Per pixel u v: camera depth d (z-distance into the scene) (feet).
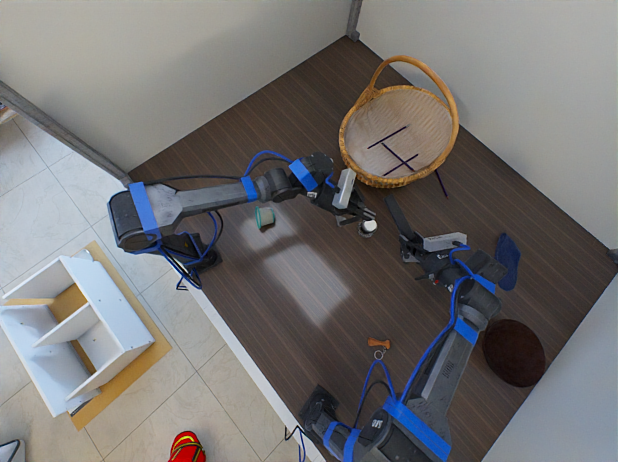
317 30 3.243
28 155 5.974
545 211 2.970
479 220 2.904
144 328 4.902
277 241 2.739
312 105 3.290
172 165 2.958
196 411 4.606
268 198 1.693
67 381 4.244
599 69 2.067
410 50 3.182
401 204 2.925
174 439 4.457
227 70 2.778
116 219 1.302
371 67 3.520
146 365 4.777
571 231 2.907
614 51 1.951
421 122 2.927
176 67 2.373
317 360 2.412
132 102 2.342
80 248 5.385
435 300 2.620
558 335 2.565
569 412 2.046
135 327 4.687
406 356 2.452
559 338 2.557
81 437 4.431
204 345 4.929
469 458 2.231
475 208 2.946
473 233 2.854
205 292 2.554
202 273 2.608
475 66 2.737
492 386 2.405
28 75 1.731
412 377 1.213
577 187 2.718
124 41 1.950
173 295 5.178
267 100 3.286
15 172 5.835
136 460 4.365
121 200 1.314
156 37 2.076
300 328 2.489
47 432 4.433
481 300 1.411
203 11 2.167
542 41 2.218
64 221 5.543
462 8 2.506
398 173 2.909
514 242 2.769
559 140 2.577
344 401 2.321
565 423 2.005
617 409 1.847
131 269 5.298
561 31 2.096
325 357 2.422
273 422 4.602
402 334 2.510
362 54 3.585
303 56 3.432
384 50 3.464
